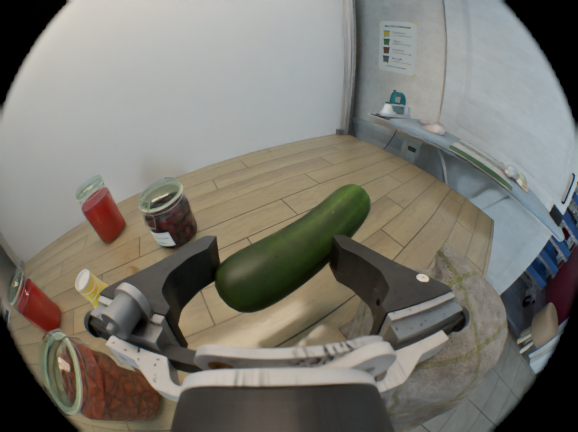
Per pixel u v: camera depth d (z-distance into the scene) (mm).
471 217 359
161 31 249
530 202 215
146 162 452
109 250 300
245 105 536
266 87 533
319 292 256
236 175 522
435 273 115
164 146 463
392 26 661
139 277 69
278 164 566
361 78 1136
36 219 203
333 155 618
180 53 327
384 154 646
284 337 206
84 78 180
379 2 578
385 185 473
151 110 380
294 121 668
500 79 272
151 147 439
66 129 215
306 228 135
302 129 708
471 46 310
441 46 495
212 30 327
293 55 499
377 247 314
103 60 193
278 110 607
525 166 330
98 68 197
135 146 405
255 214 392
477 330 55
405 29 607
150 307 50
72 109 202
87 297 168
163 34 259
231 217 386
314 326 216
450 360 53
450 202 413
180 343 57
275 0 328
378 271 86
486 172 360
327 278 274
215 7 275
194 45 333
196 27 296
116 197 434
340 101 720
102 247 304
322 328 213
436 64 605
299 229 135
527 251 366
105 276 246
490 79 332
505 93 288
